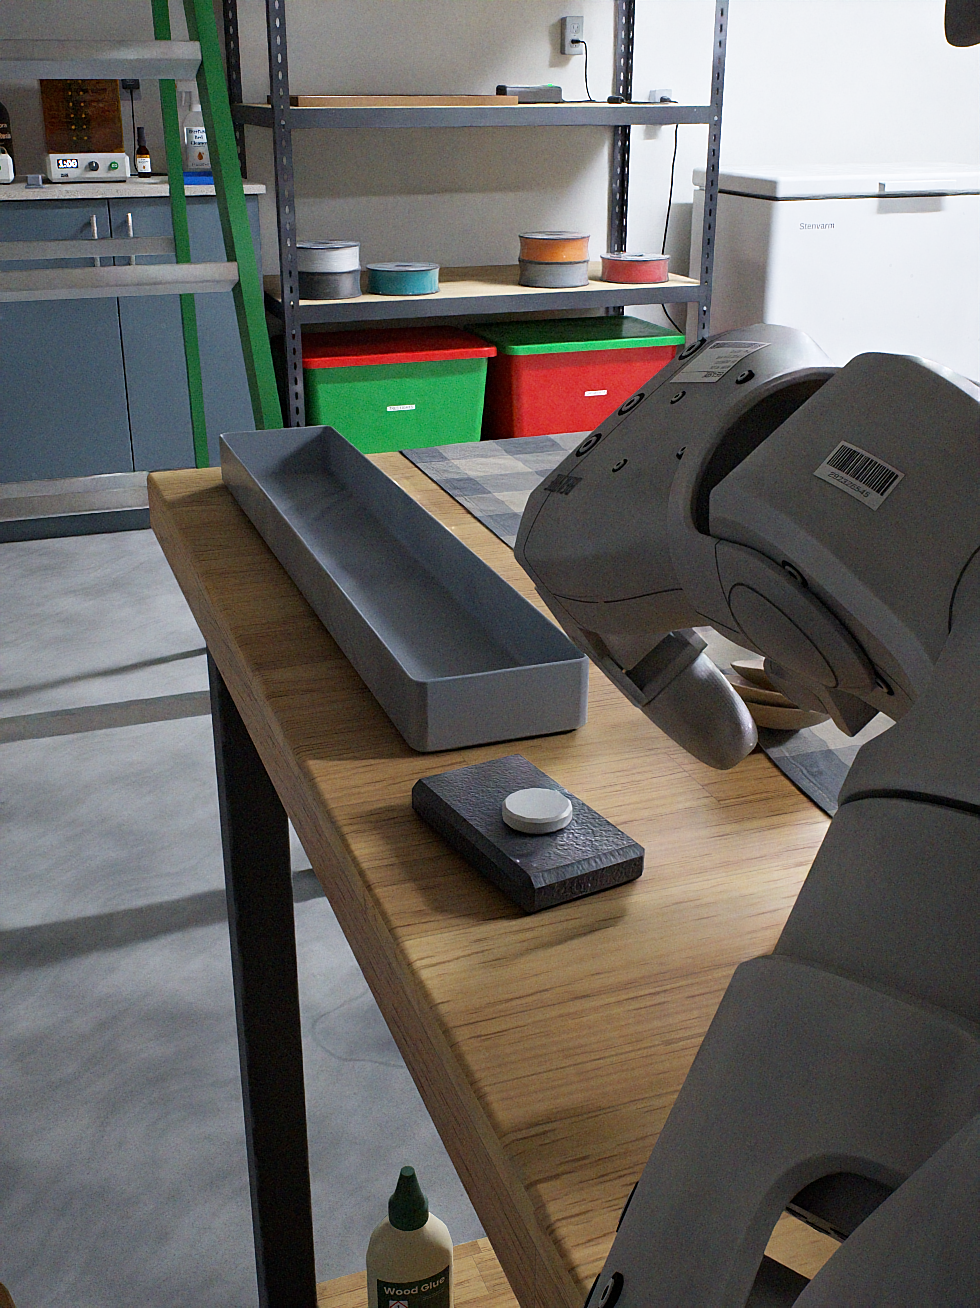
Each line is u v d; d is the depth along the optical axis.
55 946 1.940
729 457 0.290
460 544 0.647
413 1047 0.392
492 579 0.610
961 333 4.322
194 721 2.618
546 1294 0.304
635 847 0.427
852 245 4.085
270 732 0.554
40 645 2.966
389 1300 0.983
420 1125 1.610
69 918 2.005
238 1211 1.488
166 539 0.814
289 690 0.566
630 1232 0.196
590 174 4.382
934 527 0.229
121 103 3.860
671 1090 0.343
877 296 4.174
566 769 0.501
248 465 0.856
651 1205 0.195
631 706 0.552
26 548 3.576
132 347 3.519
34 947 1.938
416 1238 0.970
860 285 4.142
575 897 0.419
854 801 0.217
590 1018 0.369
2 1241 1.449
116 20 3.784
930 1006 0.186
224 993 1.841
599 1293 0.195
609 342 3.963
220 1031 1.768
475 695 0.507
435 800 0.455
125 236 3.420
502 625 0.606
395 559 0.713
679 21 4.305
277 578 0.692
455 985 0.382
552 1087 0.344
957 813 0.199
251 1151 1.029
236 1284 1.398
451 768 0.502
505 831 0.434
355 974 1.880
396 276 3.725
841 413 0.242
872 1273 0.106
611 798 0.481
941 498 0.230
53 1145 1.579
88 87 3.818
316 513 0.788
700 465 0.277
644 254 4.091
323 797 0.483
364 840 0.455
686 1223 0.183
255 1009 0.972
